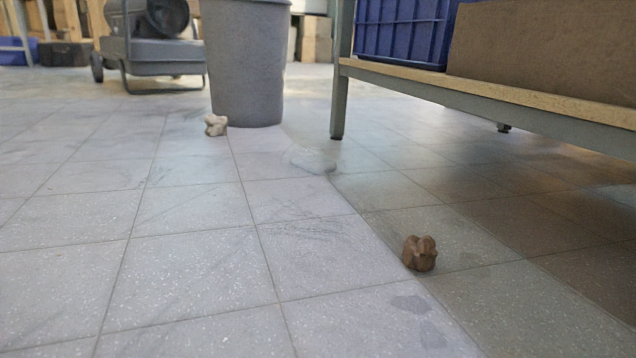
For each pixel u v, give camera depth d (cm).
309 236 58.8
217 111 124.7
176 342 37.6
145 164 86.2
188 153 95.4
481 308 44.7
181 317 40.9
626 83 36.5
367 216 66.4
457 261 54.1
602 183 89.1
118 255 51.4
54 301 42.3
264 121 124.9
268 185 77.8
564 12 42.5
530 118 45.9
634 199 80.3
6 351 35.6
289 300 44.4
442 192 78.8
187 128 119.6
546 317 43.8
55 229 57.1
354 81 274.6
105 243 54.1
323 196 73.8
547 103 43.0
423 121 148.4
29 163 83.2
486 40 54.6
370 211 68.4
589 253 58.0
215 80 119.7
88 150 93.8
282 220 63.5
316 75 303.3
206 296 44.4
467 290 47.8
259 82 118.1
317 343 38.4
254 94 119.1
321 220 64.1
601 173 96.3
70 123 118.5
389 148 108.9
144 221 60.8
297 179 81.9
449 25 64.5
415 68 75.7
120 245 53.8
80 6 387.2
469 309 44.4
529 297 47.1
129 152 93.9
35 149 92.6
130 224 59.7
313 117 145.4
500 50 52.2
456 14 65.1
